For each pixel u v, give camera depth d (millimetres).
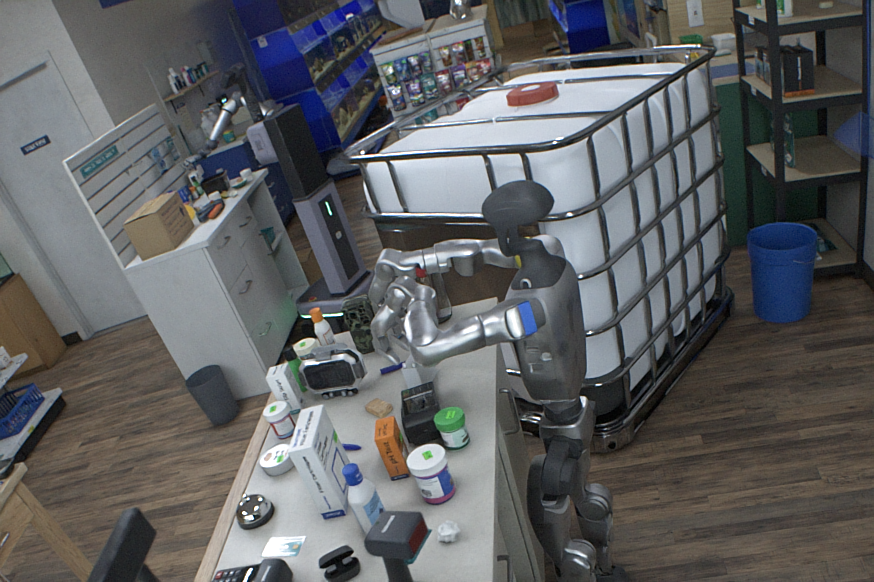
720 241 2806
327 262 3719
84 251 5039
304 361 1697
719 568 2179
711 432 2613
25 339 5111
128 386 4536
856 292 2984
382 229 2530
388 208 2480
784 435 2491
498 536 1468
